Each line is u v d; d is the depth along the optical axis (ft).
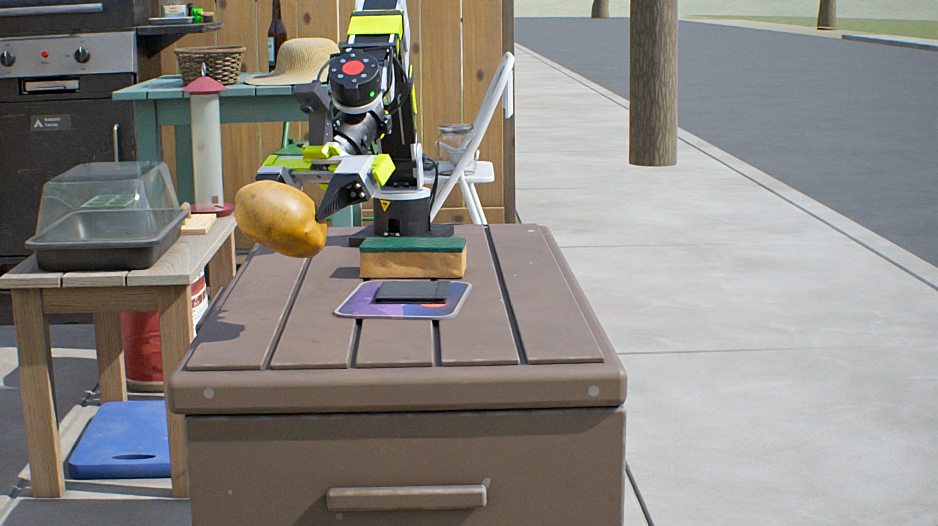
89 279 7.842
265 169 5.208
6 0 13.640
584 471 4.804
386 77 5.280
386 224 6.905
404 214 6.874
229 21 15.565
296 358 4.801
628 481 8.536
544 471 4.799
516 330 5.263
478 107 15.904
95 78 13.723
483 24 15.687
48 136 13.828
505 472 4.794
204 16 14.488
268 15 15.568
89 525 7.815
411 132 6.608
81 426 9.673
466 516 4.827
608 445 4.786
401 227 6.888
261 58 15.677
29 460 8.185
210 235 9.105
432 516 4.822
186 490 8.263
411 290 5.679
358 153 5.205
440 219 16.122
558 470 4.800
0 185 13.922
